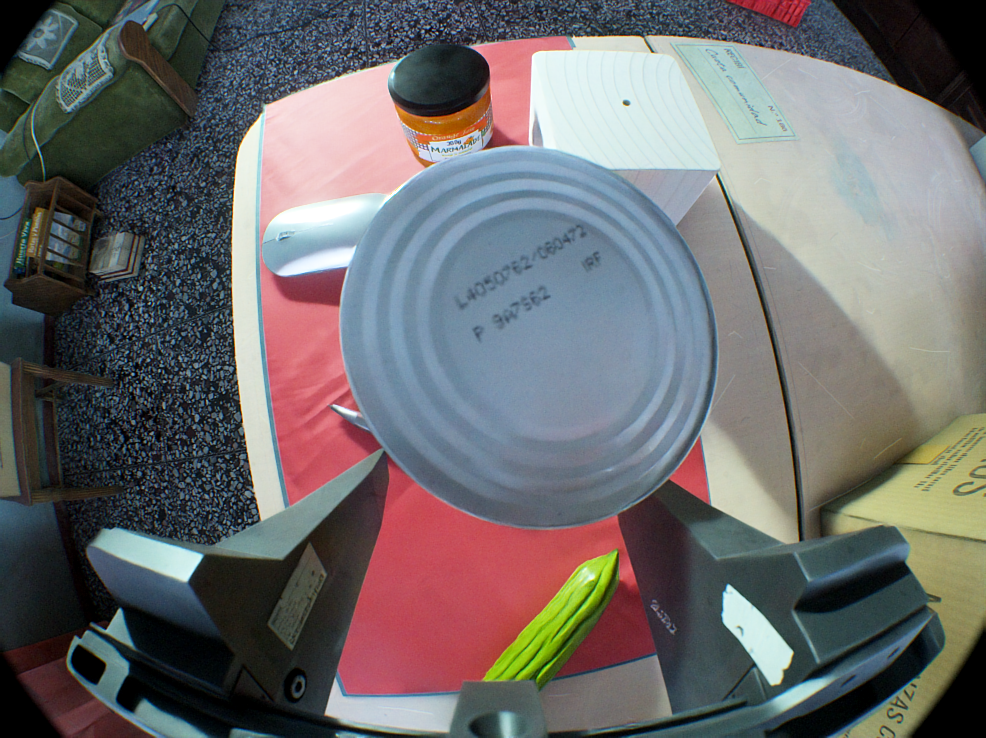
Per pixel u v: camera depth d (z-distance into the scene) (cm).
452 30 120.3
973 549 9.1
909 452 25.7
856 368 27.5
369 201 29.5
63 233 100.4
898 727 9.4
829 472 26.6
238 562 5.6
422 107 23.5
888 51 103.9
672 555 8.2
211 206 116.3
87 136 89.4
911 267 28.1
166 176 120.3
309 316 30.4
